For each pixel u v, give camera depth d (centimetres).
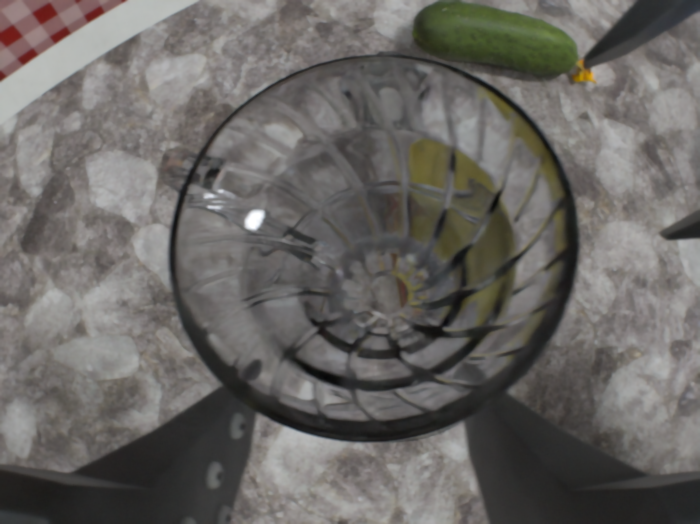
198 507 8.2
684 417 33.6
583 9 40.3
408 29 37.8
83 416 30.1
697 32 41.8
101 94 34.7
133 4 36.6
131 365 31.2
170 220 33.3
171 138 34.4
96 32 35.8
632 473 6.6
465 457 31.9
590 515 5.8
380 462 31.4
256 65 36.1
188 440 8.3
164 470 7.2
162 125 34.6
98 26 36.0
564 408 33.1
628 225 36.2
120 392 30.8
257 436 31.1
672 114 39.0
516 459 8.4
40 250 32.0
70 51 35.3
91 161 33.6
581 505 6.1
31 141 33.5
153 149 34.2
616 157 37.3
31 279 31.5
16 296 31.2
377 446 31.6
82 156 33.6
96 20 36.1
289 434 31.3
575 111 37.7
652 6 9.3
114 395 30.7
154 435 8.4
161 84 35.2
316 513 30.4
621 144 37.6
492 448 9.6
